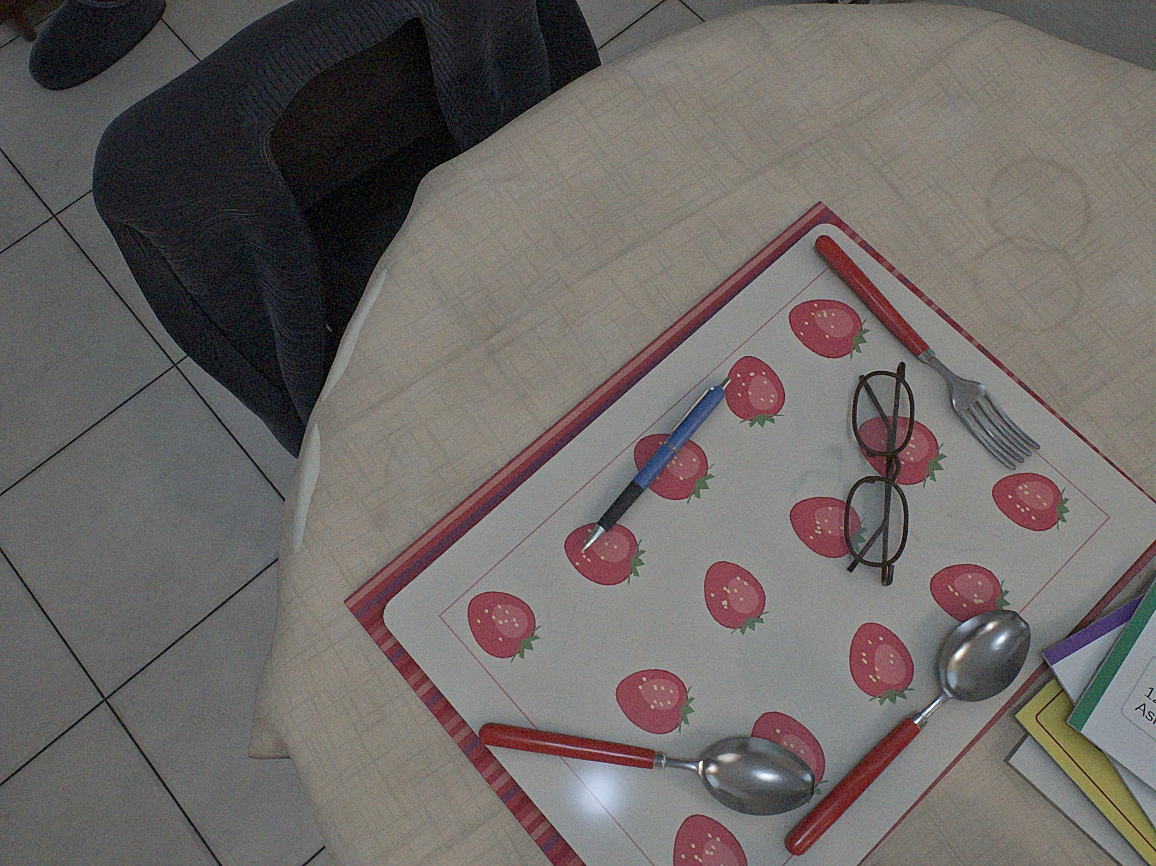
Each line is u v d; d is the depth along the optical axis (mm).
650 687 520
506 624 531
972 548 541
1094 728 496
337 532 556
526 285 606
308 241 772
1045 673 527
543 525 549
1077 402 576
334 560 551
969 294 600
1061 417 570
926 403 569
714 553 542
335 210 948
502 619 532
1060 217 615
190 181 664
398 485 566
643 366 584
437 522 556
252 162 676
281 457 1382
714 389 564
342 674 531
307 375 885
